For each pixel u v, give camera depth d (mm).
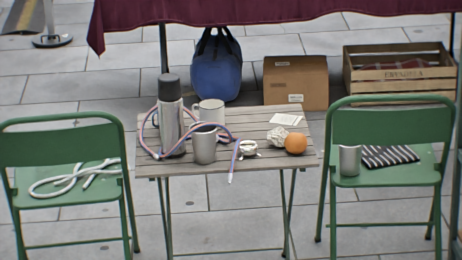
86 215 4078
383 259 3703
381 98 3084
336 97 5043
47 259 3791
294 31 5931
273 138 3190
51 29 5882
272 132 3198
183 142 3167
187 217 4031
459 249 3519
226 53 5011
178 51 5709
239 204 4110
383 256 3721
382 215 3987
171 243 3404
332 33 5875
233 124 3386
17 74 5489
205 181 4300
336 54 5573
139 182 4314
